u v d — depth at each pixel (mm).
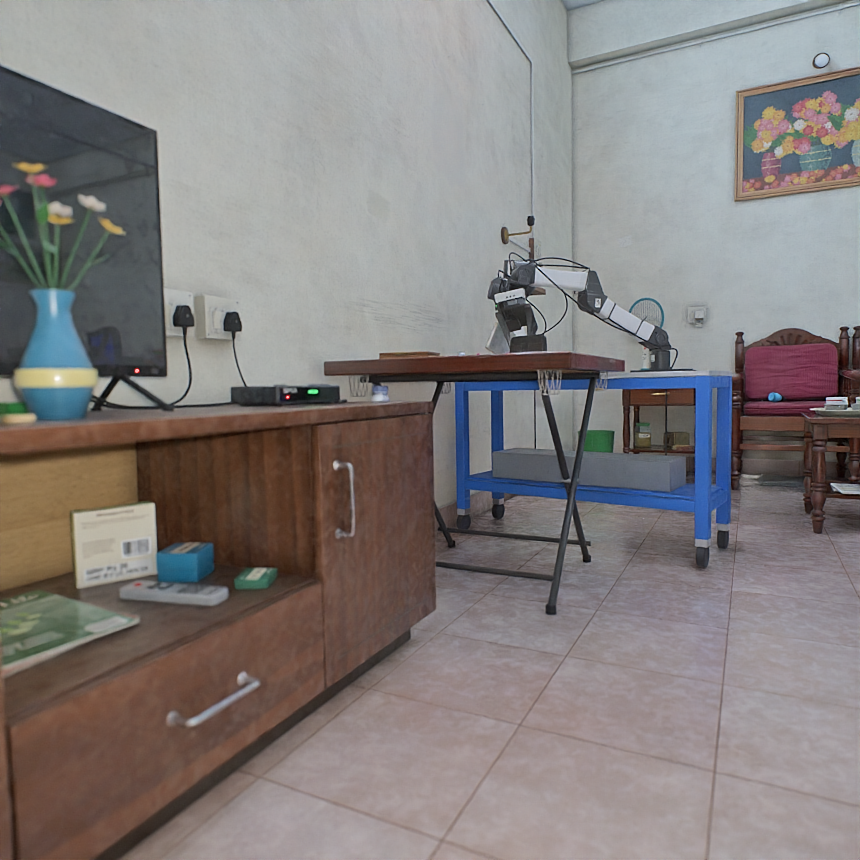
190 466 1180
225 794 908
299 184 1715
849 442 3128
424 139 2362
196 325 1398
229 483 1137
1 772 603
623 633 1465
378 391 1394
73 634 815
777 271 3778
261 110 1580
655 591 1756
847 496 2352
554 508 2957
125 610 924
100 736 695
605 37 4036
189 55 1377
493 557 2133
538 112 3605
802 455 3778
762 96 3734
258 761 987
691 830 818
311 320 1768
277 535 1094
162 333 1113
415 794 900
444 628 1515
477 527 2589
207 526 1169
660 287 4082
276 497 1089
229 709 868
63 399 748
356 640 1148
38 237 918
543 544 2294
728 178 3866
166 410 1017
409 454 1319
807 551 2137
